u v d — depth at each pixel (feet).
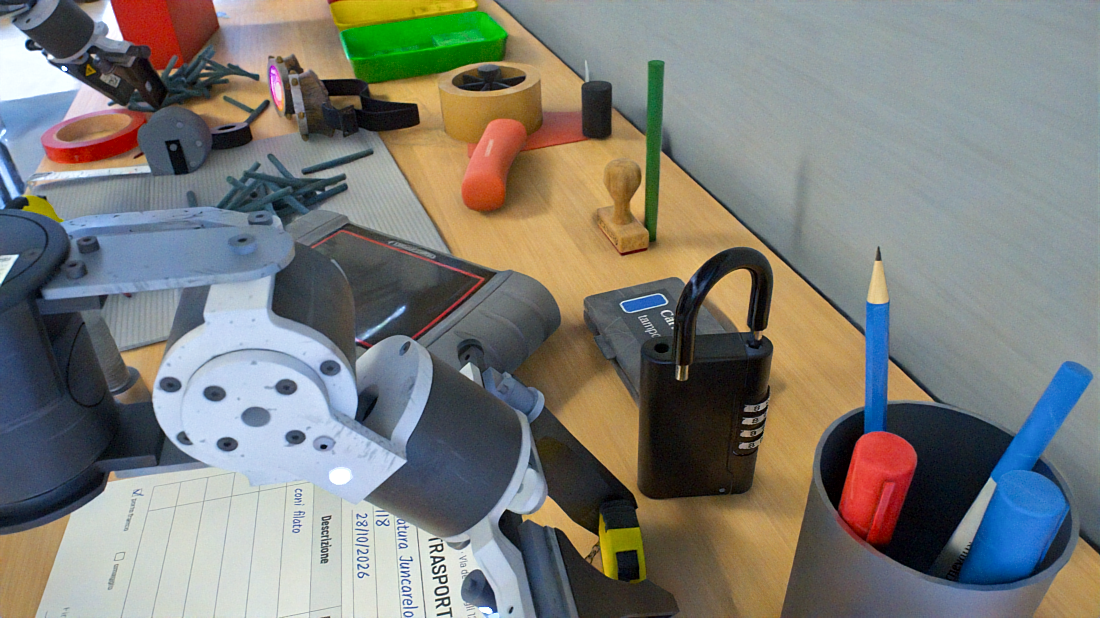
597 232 2.041
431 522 0.886
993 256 1.342
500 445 0.891
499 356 1.475
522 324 1.535
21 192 6.646
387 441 0.788
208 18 3.749
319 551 1.244
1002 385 1.386
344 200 2.233
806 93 1.761
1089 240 1.153
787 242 1.980
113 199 2.319
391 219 2.126
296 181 2.207
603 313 1.648
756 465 1.359
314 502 1.328
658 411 1.188
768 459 1.369
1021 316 1.311
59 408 0.729
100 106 3.045
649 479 1.282
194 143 2.390
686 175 2.289
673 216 2.092
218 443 0.727
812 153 1.791
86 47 2.528
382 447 0.773
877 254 0.886
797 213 1.907
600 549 1.201
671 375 1.146
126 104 2.886
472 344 1.212
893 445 0.794
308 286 0.768
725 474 1.274
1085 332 1.195
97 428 0.782
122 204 2.288
